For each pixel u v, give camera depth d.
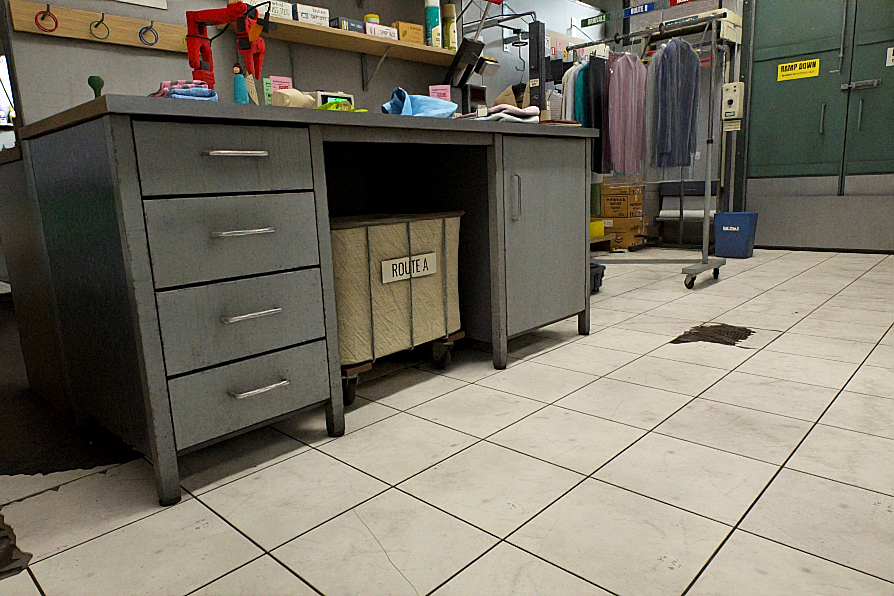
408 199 2.414
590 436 1.621
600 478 1.394
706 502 1.275
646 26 5.199
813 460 1.439
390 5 2.571
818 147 4.916
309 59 2.309
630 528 1.192
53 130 1.463
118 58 1.828
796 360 2.189
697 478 1.376
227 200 1.381
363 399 1.974
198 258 1.345
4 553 1.210
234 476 1.479
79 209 1.425
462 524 1.231
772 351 2.309
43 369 2.029
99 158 1.268
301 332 1.563
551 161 2.322
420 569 1.093
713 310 3.030
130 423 1.424
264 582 1.076
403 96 1.983
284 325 1.524
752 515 1.221
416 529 1.220
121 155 1.209
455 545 1.161
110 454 1.650
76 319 1.604
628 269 4.462
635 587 1.022
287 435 1.715
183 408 1.354
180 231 1.310
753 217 4.713
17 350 2.816
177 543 1.207
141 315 1.268
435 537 1.190
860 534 1.144
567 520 1.229
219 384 1.411
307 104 1.567
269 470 1.503
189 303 1.340
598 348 2.447
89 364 1.588
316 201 1.557
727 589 1.008
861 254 4.716
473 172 2.154
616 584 1.031
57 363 1.875
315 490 1.394
